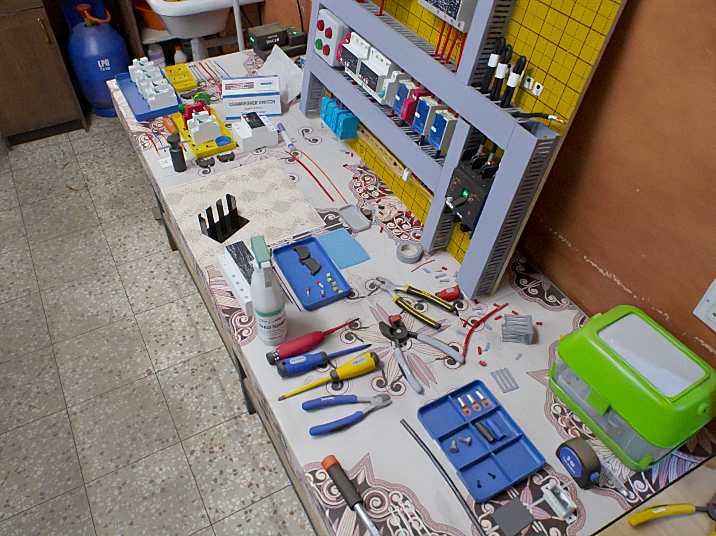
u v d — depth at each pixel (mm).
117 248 2523
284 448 1165
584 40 995
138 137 1765
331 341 1240
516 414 1124
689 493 1020
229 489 1792
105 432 1920
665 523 984
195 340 2185
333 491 1015
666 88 955
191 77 2008
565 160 1210
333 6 1551
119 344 2168
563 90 1052
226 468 1838
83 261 2466
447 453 1043
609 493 1018
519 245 1446
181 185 1604
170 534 1697
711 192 947
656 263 1093
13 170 2901
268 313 1150
